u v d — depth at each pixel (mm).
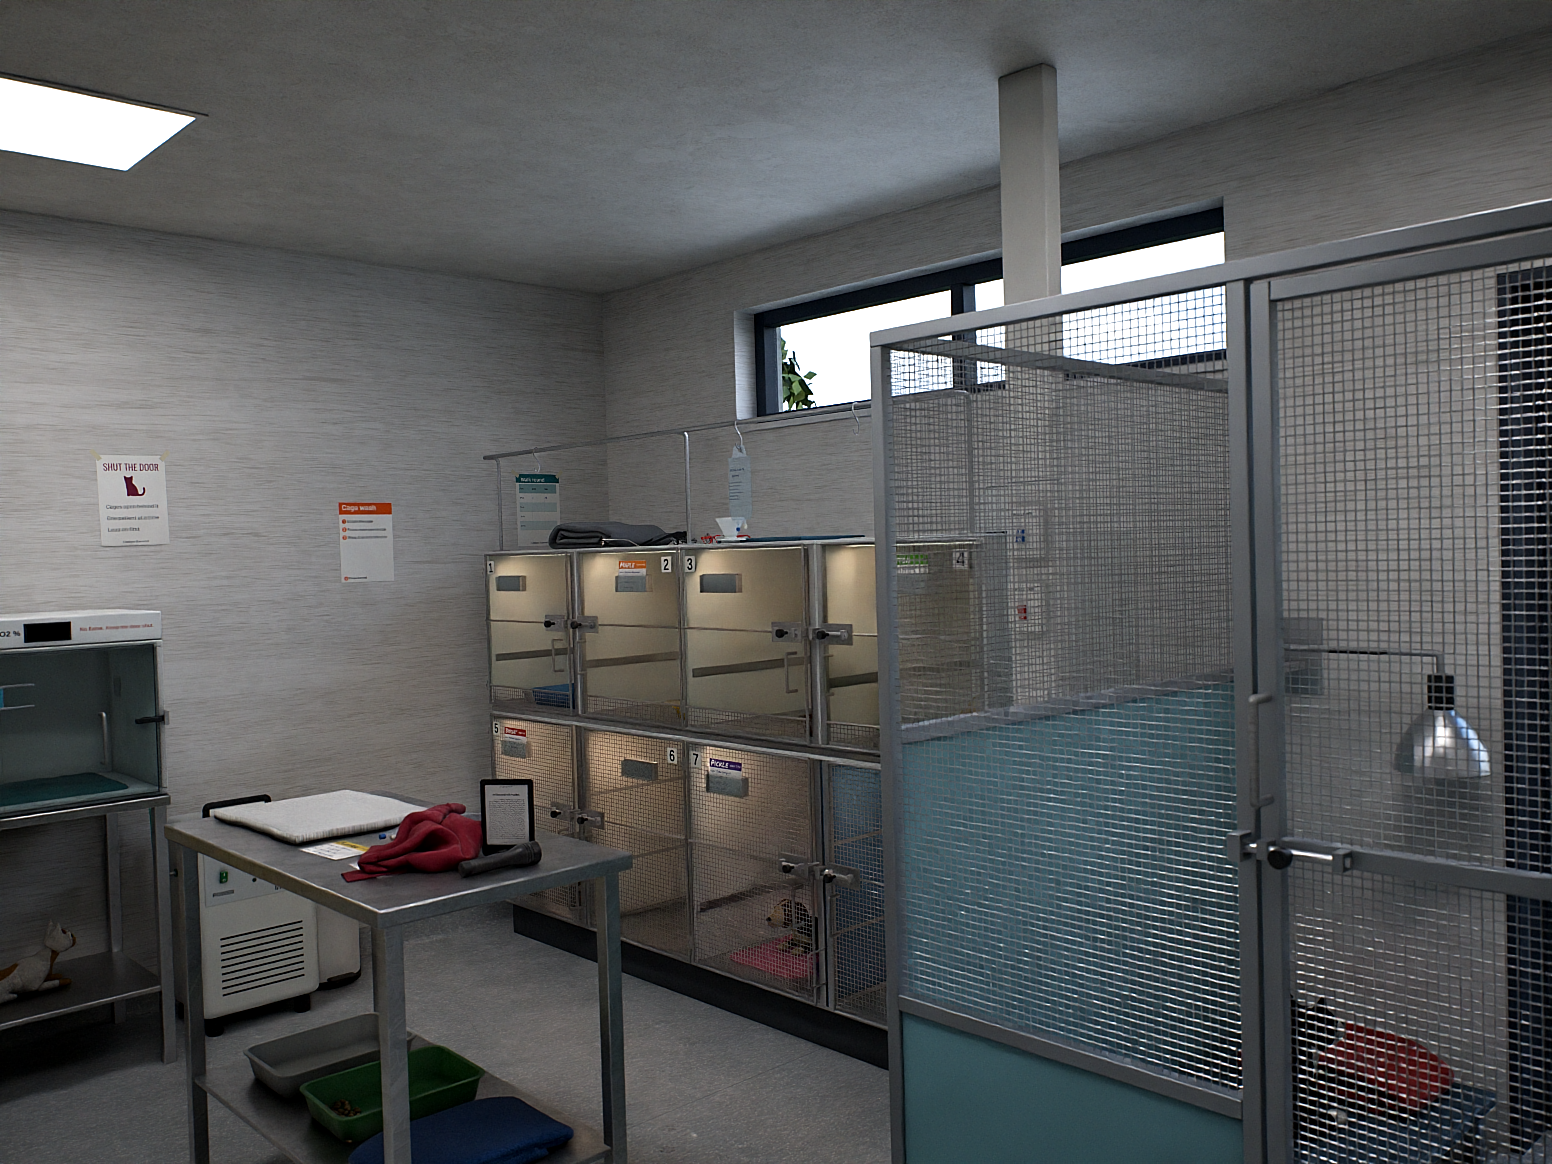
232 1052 3851
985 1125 2268
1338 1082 2938
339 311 4694
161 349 4267
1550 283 2943
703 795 4115
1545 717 3086
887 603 2380
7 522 3954
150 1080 3658
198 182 3723
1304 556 3318
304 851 2711
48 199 3850
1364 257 1731
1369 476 3191
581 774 4532
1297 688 3332
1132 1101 2048
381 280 4808
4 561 3948
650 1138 3205
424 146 3458
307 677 4608
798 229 4472
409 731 4882
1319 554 3289
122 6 2543
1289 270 1805
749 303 4829
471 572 5068
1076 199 3775
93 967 3961
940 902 2330
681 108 3220
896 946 2396
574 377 5409
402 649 4863
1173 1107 1995
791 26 2735
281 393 4545
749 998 3993
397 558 4850
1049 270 2994
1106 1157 2088
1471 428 3016
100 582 4136
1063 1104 2145
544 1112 2789
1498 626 2989
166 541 4272
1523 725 2993
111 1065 3777
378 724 4795
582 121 3295
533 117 3254
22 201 3863
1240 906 1892
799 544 3659
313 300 4627
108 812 3654
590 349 5466
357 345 4742
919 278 4356
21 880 3978
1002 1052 2234
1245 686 1874
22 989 3710
